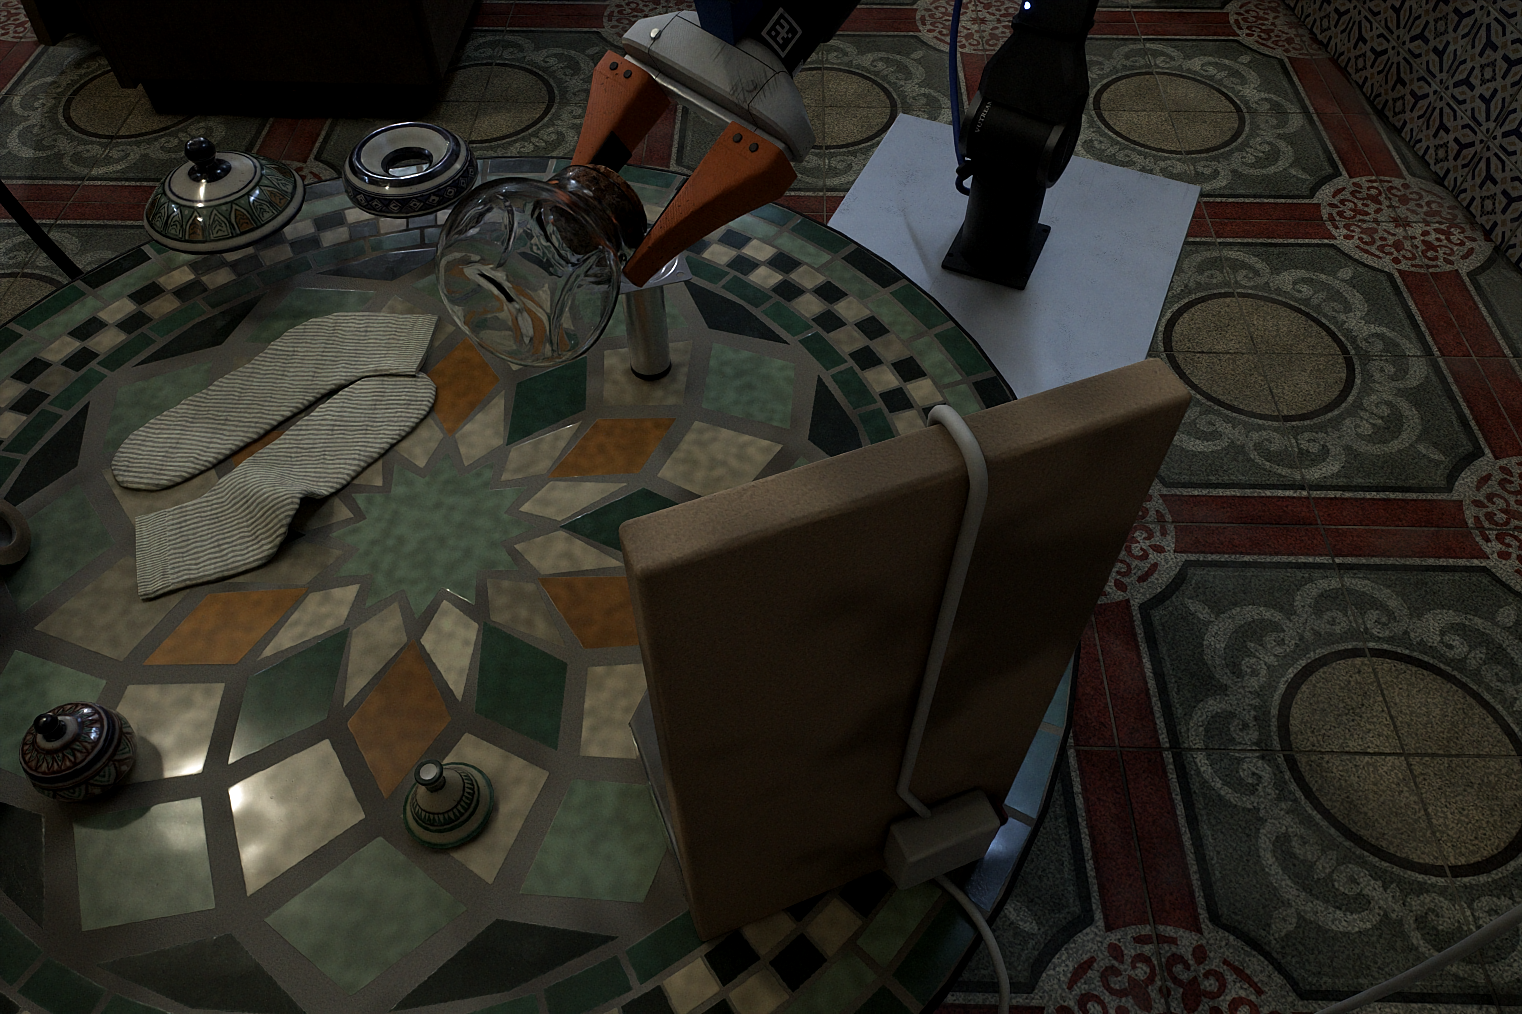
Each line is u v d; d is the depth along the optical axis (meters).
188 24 1.835
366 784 0.587
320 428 0.741
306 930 0.539
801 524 0.280
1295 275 1.718
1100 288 0.942
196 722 0.610
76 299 0.830
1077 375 0.877
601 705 0.617
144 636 0.645
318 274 0.849
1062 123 0.832
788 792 0.422
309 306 0.826
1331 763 1.204
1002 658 0.401
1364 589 1.348
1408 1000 1.052
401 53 1.863
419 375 0.773
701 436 0.744
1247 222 1.802
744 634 0.312
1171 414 0.310
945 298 0.934
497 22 2.202
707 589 0.285
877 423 0.751
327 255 0.863
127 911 0.545
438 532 0.693
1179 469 1.469
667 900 0.549
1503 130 1.723
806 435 0.744
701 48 0.488
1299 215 1.813
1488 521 1.414
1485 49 1.741
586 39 2.162
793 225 0.887
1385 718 1.238
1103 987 1.059
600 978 0.526
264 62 1.887
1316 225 1.797
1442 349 1.614
